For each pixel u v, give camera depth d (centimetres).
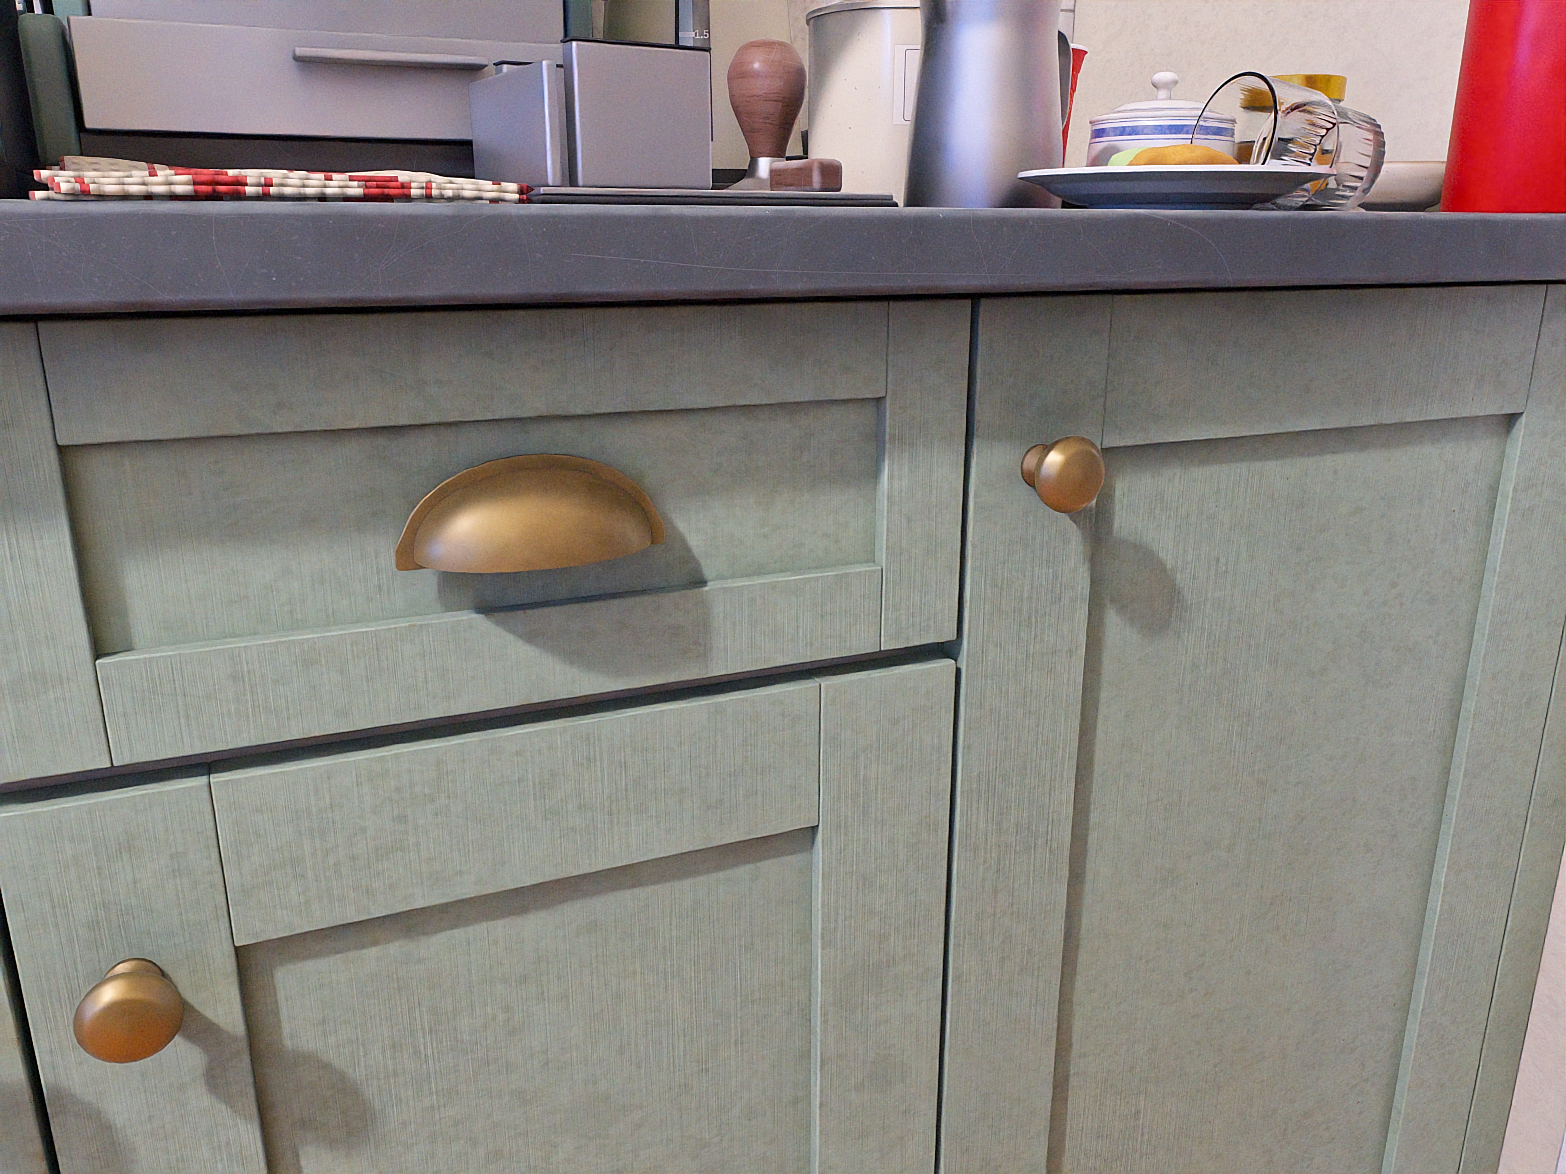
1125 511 59.7
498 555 44.1
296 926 47.4
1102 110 115.1
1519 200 64.8
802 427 51.4
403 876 48.6
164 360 40.4
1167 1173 74.8
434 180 40.5
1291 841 71.3
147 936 45.1
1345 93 90.5
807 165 55.1
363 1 67.5
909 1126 63.7
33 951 43.6
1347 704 70.1
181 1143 47.8
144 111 50.3
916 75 69.3
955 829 59.8
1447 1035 81.8
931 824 58.9
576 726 50.0
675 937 55.6
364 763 46.8
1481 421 68.4
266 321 41.3
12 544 40.0
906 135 75.9
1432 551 69.6
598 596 49.4
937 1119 65.3
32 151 69.9
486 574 47.5
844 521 53.4
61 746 42.2
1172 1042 71.7
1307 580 66.1
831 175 55.0
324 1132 51.0
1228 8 99.7
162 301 36.9
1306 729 69.2
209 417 41.4
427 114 54.7
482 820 49.4
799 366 49.8
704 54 48.1
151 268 36.5
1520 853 79.9
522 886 50.9
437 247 39.6
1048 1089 67.2
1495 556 71.2
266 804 45.7
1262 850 70.4
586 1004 54.6
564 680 49.2
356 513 45.0
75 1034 42.4
